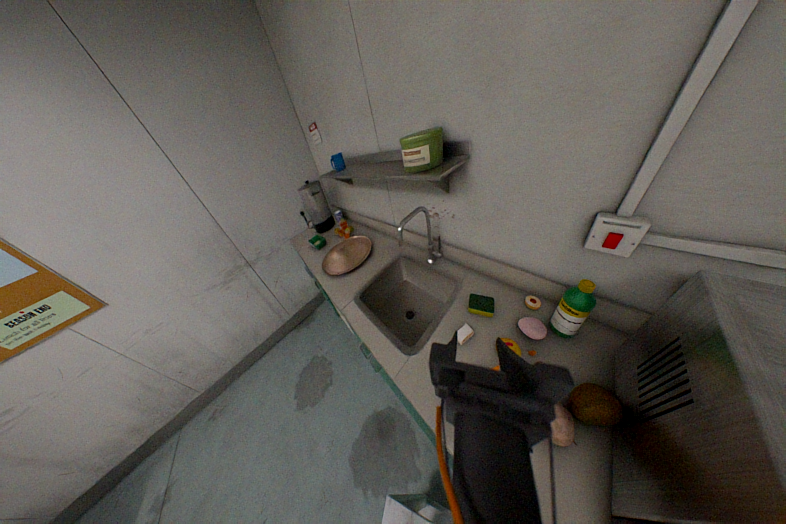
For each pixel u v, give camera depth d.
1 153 0.703
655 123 0.291
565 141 0.393
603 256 0.435
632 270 0.403
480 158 0.564
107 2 0.787
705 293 0.248
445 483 0.100
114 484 1.236
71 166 0.834
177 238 1.194
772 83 0.209
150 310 1.178
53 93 0.753
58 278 0.881
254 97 1.294
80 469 1.096
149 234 1.092
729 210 0.273
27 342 0.854
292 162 1.612
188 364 1.414
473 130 0.538
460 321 0.636
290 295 1.938
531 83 0.389
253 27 1.180
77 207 0.876
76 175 0.851
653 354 0.306
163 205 1.106
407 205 0.974
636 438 0.277
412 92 0.626
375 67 0.688
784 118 0.212
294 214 1.751
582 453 0.333
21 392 0.875
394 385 0.845
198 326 1.405
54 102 0.761
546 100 0.384
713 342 0.216
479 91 0.475
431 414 0.457
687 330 0.257
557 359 0.463
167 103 1.008
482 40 0.416
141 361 1.202
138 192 1.017
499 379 0.115
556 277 0.552
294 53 1.073
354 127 0.987
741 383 0.176
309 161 1.717
